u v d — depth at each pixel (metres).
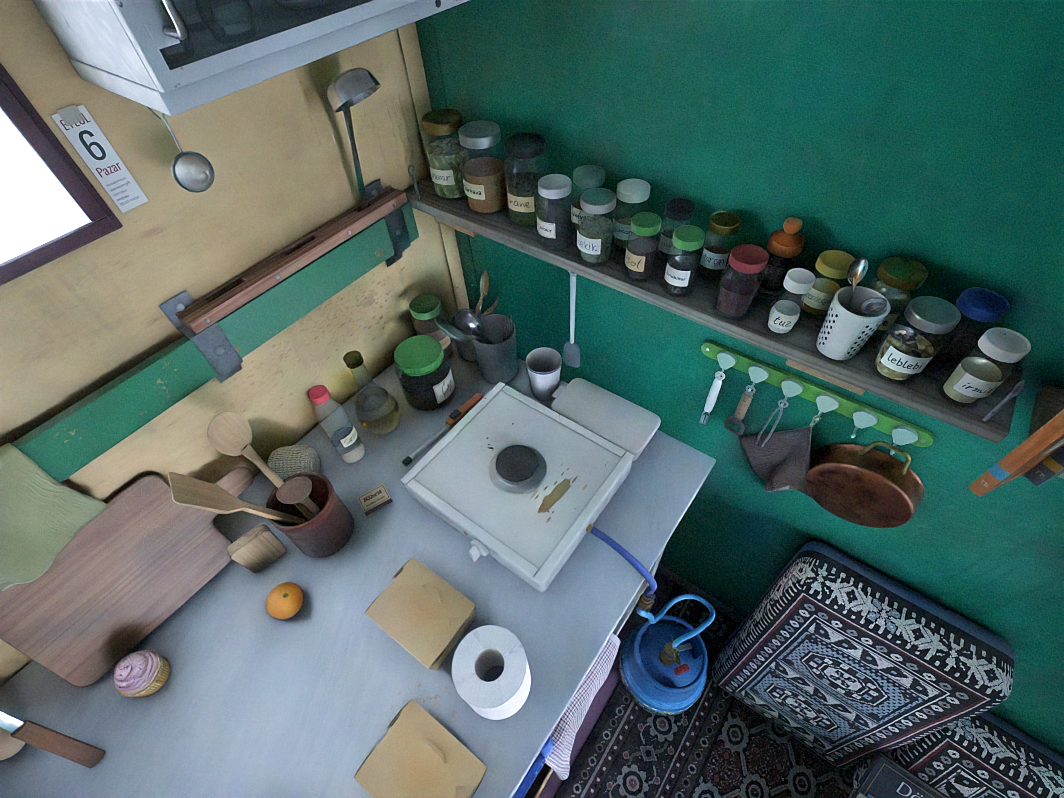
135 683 0.724
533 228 0.865
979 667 0.882
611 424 0.961
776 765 1.323
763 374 0.859
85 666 0.751
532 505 0.848
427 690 0.739
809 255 0.699
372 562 0.866
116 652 0.773
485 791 0.661
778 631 1.105
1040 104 0.475
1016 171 0.515
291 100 0.743
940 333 0.547
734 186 0.701
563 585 0.825
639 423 0.959
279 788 0.674
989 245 0.568
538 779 1.331
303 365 0.974
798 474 0.943
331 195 0.863
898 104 0.538
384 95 0.859
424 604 0.753
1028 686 0.979
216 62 0.476
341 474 0.981
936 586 0.957
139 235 0.663
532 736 0.697
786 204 0.674
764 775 1.312
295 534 0.801
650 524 0.884
